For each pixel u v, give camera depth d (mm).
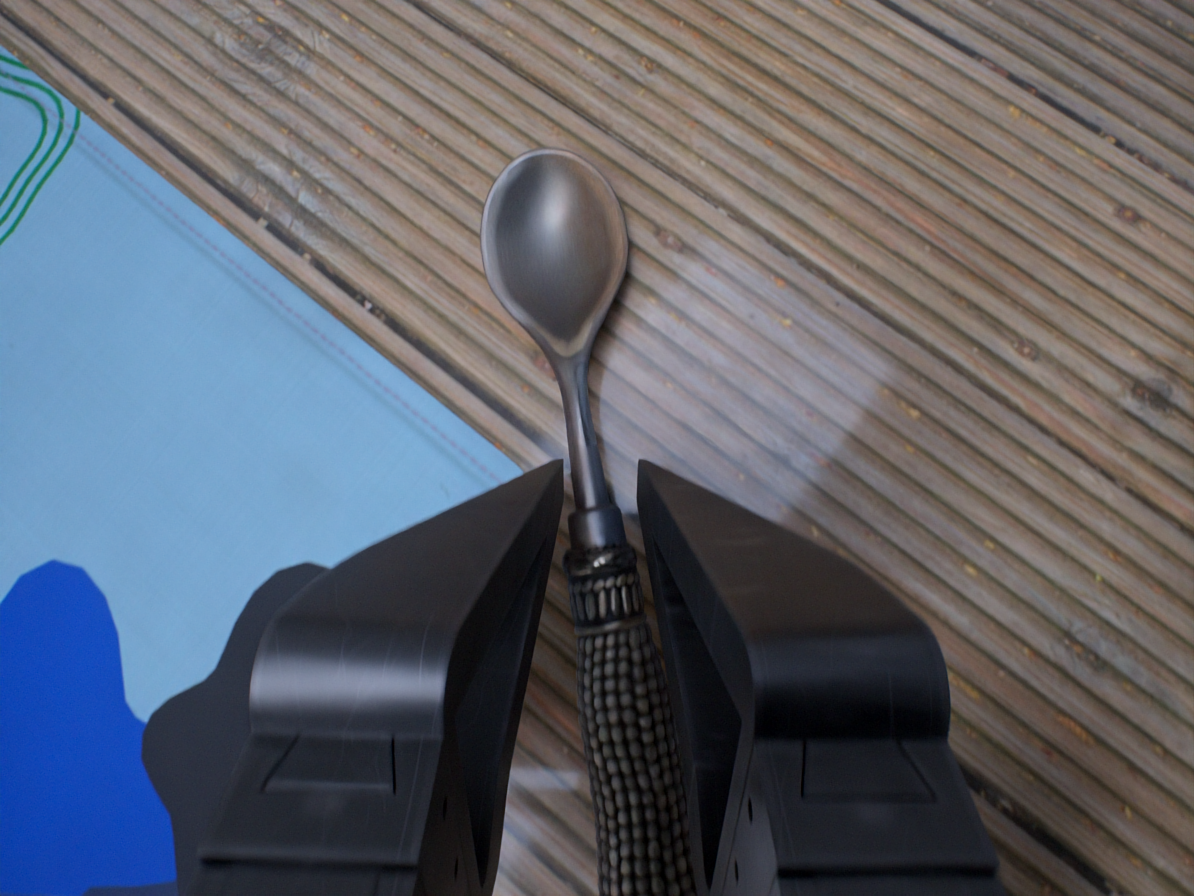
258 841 62
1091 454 145
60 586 158
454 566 89
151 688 152
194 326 165
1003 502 145
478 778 100
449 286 163
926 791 66
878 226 157
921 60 162
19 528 161
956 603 142
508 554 96
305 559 154
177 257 169
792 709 69
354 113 173
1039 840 134
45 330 169
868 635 72
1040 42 160
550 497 130
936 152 158
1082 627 140
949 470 147
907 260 155
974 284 153
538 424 156
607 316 159
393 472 155
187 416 162
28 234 174
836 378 152
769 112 163
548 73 170
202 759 149
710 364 155
